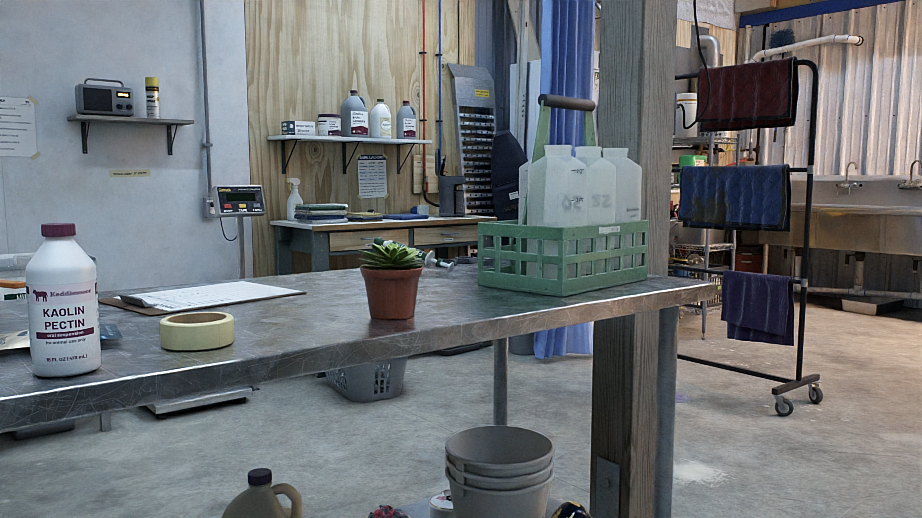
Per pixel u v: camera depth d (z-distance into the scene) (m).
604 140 1.912
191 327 0.959
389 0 4.740
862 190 6.428
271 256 4.391
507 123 5.640
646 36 1.803
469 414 3.457
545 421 3.361
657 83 1.847
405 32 4.840
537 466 1.599
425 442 3.095
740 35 7.294
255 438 3.141
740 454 2.968
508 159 5.071
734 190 3.724
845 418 3.412
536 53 5.454
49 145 3.604
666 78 1.869
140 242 3.913
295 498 1.447
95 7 3.675
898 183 6.199
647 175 1.857
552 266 1.540
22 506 2.500
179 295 1.385
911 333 5.251
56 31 3.578
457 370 4.236
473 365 4.348
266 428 3.265
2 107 3.464
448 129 5.140
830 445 3.070
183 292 1.420
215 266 4.182
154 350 0.969
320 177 4.547
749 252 7.028
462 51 5.138
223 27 4.084
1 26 3.436
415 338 1.095
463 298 1.379
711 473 2.777
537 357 4.389
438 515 1.830
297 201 4.323
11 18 3.457
